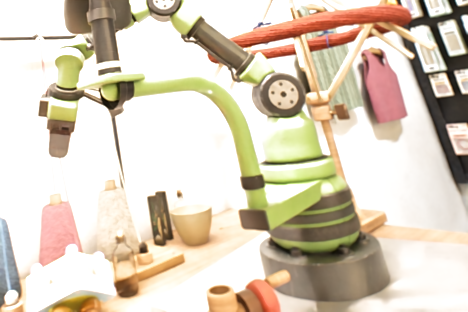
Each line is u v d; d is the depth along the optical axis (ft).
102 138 3.411
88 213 3.139
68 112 2.380
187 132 3.914
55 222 2.629
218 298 1.360
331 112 2.933
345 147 5.202
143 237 3.318
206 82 1.719
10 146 2.991
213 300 1.366
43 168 3.067
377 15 2.507
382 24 2.663
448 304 1.621
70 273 1.939
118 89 1.468
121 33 3.878
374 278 1.814
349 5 2.843
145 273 2.515
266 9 3.442
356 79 5.490
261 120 4.526
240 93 4.487
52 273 1.990
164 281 2.429
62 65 2.437
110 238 2.792
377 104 5.549
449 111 6.520
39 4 3.507
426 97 6.741
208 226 3.012
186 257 2.769
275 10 5.363
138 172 3.488
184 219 2.985
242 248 2.614
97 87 1.529
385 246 2.282
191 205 3.276
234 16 4.868
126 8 1.727
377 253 1.879
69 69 2.431
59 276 1.961
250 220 1.656
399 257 2.115
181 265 2.639
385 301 1.718
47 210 2.672
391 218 5.233
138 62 3.874
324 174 2.019
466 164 6.319
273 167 2.098
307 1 5.865
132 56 3.859
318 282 1.818
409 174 5.813
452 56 6.512
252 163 1.715
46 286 1.969
